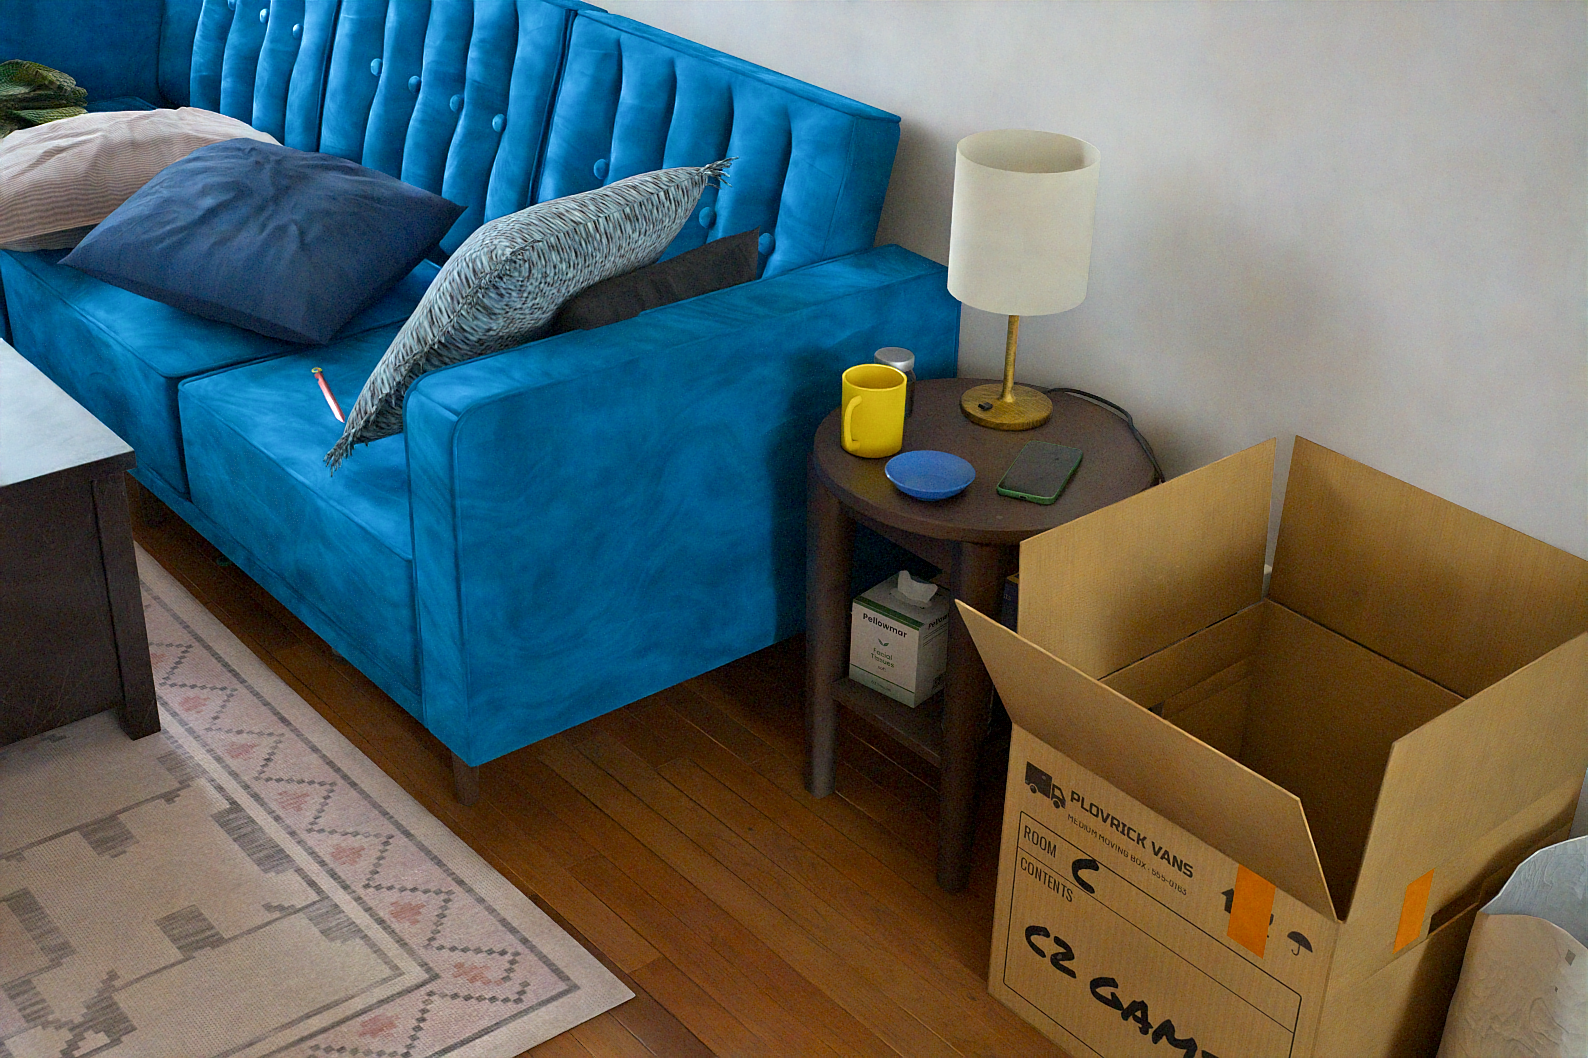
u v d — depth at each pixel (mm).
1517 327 2226
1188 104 2490
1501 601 2315
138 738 2933
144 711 2922
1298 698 2589
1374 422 2413
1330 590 2503
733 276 2734
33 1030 2403
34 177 3370
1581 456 2211
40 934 2555
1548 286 2182
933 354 2863
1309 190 2388
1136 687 2464
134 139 3502
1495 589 2317
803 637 3253
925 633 2674
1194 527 2437
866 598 2720
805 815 2833
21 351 3551
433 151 3540
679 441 2605
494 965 2528
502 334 2602
